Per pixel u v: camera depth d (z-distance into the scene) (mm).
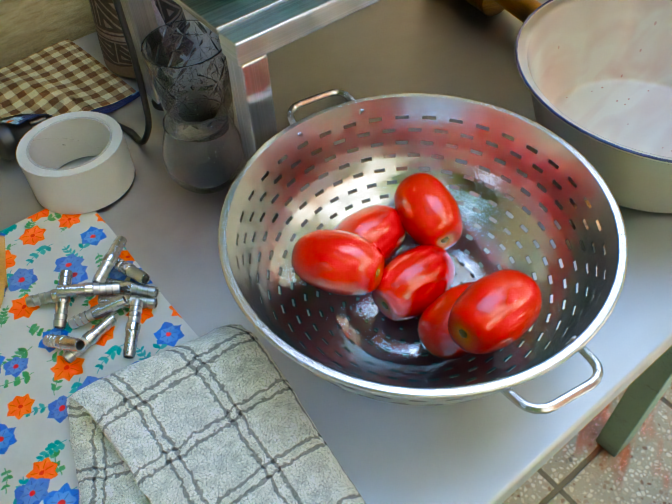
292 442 465
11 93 778
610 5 716
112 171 644
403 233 562
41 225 649
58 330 569
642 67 749
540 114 635
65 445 503
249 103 545
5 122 697
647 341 545
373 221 547
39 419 517
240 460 457
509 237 571
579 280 503
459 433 499
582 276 502
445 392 394
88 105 757
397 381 491
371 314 550
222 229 483
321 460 461
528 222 565
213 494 443
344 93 582
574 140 597
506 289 450
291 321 516
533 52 673
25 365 549
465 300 452
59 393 531
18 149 646
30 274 610
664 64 740
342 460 489
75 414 485
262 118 564
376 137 592
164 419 477
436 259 523
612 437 1233
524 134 552
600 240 490
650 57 742
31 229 646
